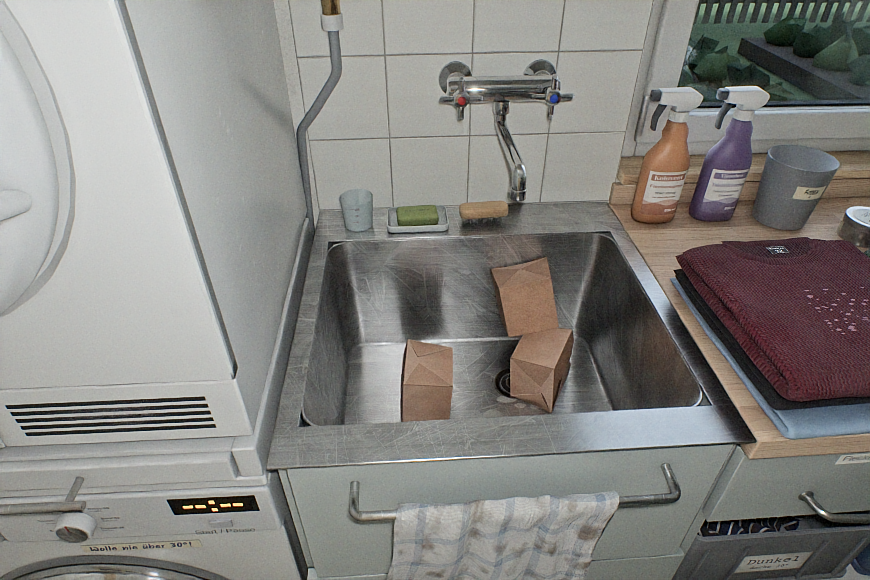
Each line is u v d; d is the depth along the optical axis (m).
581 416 0.711
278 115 0.870
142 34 0.416
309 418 0.768
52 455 0.663
